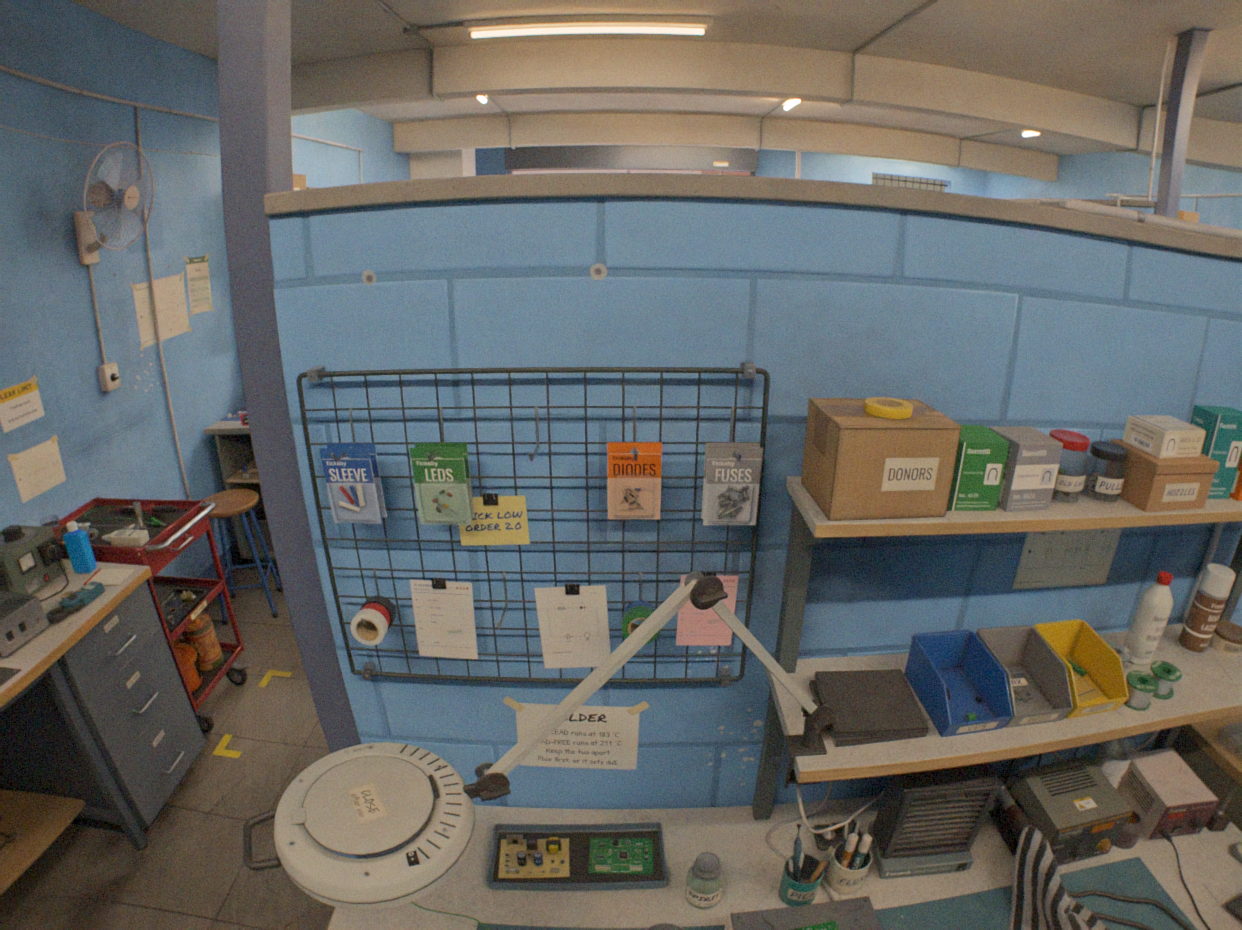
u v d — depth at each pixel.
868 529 0.791
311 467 0.908
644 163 7.467
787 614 0.975
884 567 1.008
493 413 0.912
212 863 1.692
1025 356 0.890
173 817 1.833
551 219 0.823
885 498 0.787
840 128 5.961
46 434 2.048
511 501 0.929
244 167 0.788
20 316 1.890
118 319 2.455
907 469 0.774
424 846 0.557
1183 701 0.855
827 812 1.146
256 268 0.839
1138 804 1.008
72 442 2.197
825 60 3.383
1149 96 3.139
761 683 1.083
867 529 0.791
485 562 0.995
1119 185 5.086
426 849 0.554
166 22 2.268
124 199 2.097
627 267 0.845
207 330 3.197
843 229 0.828
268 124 0.774
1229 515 0.800
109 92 2.199
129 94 2.318
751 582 0.981
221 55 0.729
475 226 0.823
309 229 0.817
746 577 1.009
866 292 0.859
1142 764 1.036
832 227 0.827
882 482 0.778
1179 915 0.828
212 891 1.595
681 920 0.938
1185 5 1.965
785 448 0.936
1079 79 3.094
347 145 4.871
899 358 0.891
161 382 2.812
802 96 3.511
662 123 5.952
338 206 0.795
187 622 2.157
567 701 0.665
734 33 3.170
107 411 2.417
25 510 1.937
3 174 1.772
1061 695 0.868
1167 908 0.832
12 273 1.840
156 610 1.989
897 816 0.960
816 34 3.070
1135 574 1.032
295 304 0.850
